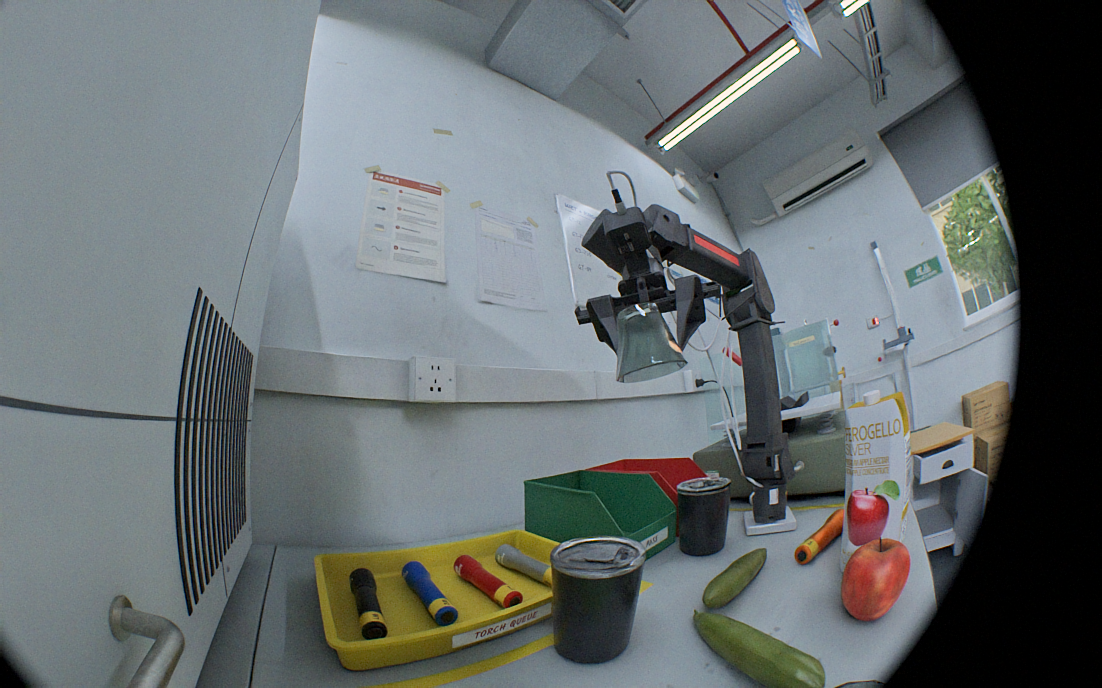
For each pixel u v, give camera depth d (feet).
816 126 4.537
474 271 2.624
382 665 0.559
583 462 2.516
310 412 1.787
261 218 1.147
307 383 1.760
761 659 0.227
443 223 2.640
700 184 7.313
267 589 0.896
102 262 0.251
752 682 0.212
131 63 0.182
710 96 4.026
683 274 4.491
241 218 0.873
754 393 1.208
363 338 2.074
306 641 0.627
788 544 0.714
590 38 3.299
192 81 0.339
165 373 0.470
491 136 3.347
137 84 0.212
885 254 3.172
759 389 1.180
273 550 1.299
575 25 3.142
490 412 2.297
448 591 1.062
